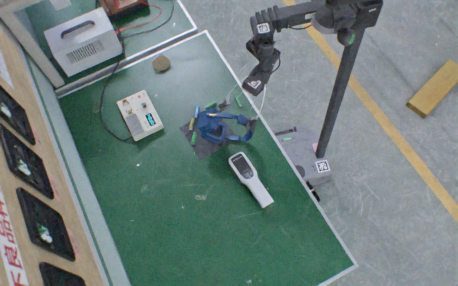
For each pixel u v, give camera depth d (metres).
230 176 1.565
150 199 1.548
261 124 1.648
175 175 1.581
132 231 1.501
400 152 2.357
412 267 2.094
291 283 1.389
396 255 2.123
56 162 1.196
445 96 2.488
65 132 1.609
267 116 2.513
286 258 1.424
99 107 1.734
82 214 1.268
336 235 1.445
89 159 1.635
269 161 1.579
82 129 1.695
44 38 1.912
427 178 2.282
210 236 1.474
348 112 2.487
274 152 1.594
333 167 2.347
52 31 1.716
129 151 1.638
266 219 1.486
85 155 1.644
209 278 1.414
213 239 1.469
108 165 1.618
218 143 1.624
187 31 1.872
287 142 2.255
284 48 2.717
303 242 1.443
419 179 2.283
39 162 1.014
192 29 1.875
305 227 1.465
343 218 2.222
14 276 0.634
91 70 1.817
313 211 1.487
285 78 2.619
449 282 2.052
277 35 2.765
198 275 1.420
